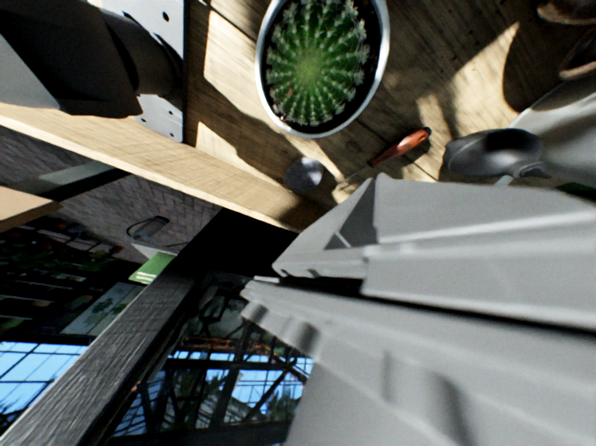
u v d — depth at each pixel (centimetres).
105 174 18.9
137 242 50.1
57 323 430.9
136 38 12.6
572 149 12.8
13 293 426.3
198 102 19.4
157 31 14.0
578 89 12.7
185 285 27.7
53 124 16.2
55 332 420.6
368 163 21.7
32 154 128.7
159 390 581.3
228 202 21.3
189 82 17.7
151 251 54.9
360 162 23.4
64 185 15.8
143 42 13.1
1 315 378.3
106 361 18.9
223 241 36.8
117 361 19.3
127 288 542.2
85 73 9.6
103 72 10.0
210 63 16.0
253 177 28.1
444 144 19.6
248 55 15.1
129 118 22.2
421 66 14.1
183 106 19.5
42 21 7.7
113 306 500.3
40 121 15.7
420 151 20.7
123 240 332.0
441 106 16.4
